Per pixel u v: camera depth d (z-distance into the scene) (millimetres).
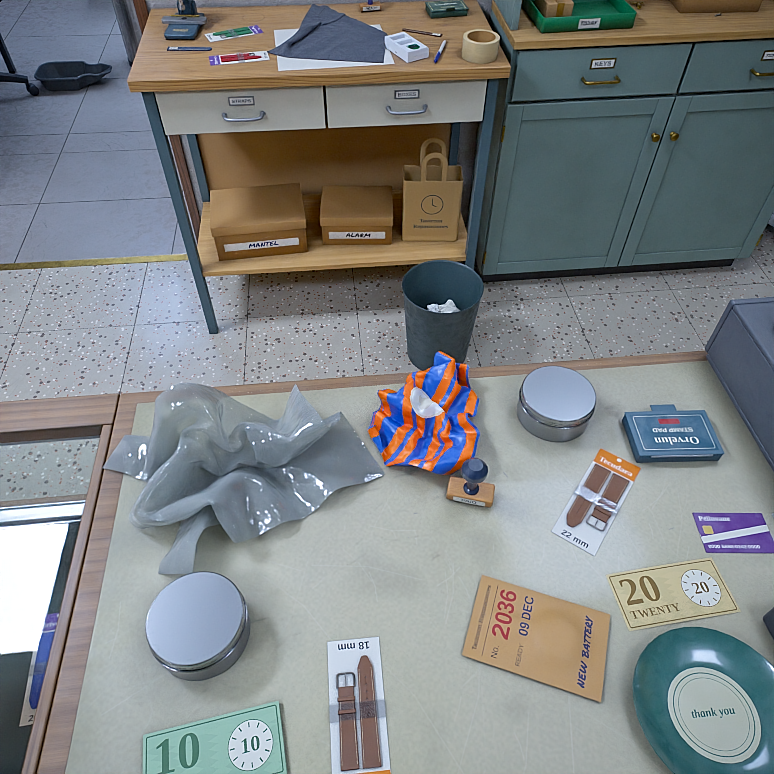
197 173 2296
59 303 2422
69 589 745
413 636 712
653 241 2398
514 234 2307
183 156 2282
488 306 2430
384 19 1894
